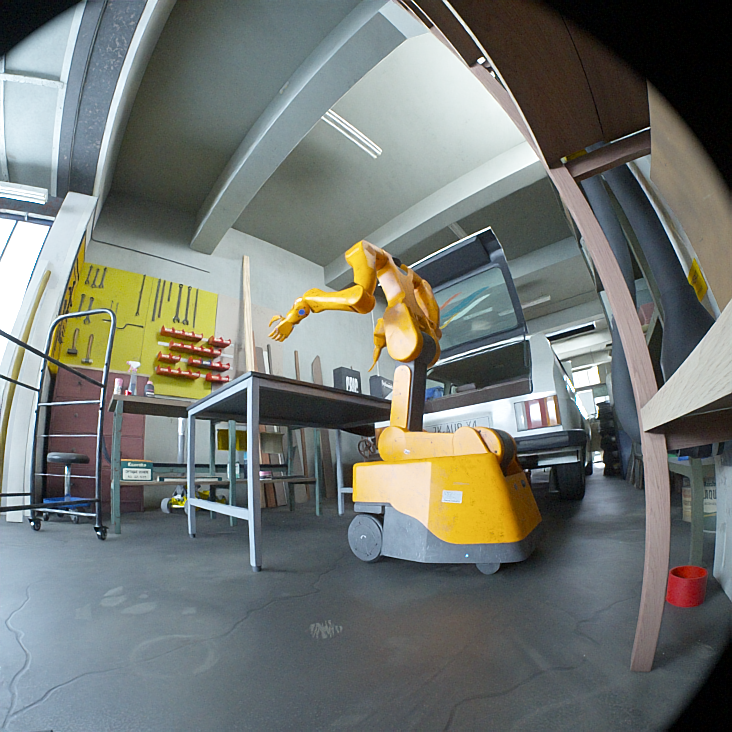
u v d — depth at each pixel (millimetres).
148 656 427
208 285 3483
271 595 779
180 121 2111
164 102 1861
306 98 1652
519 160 2260
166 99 1834
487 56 215
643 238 344
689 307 280
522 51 191
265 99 2013
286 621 620
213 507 1286
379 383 3726
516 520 745
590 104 227
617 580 503
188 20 1130
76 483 2054
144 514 2262
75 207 2022
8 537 1013
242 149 2370
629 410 474
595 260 343
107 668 362
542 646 375
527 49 185
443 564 944
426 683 360
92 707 260
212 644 502
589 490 1980
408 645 483
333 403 1614
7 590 532
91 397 2234
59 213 1924
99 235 2656
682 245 314
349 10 1165
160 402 1737
